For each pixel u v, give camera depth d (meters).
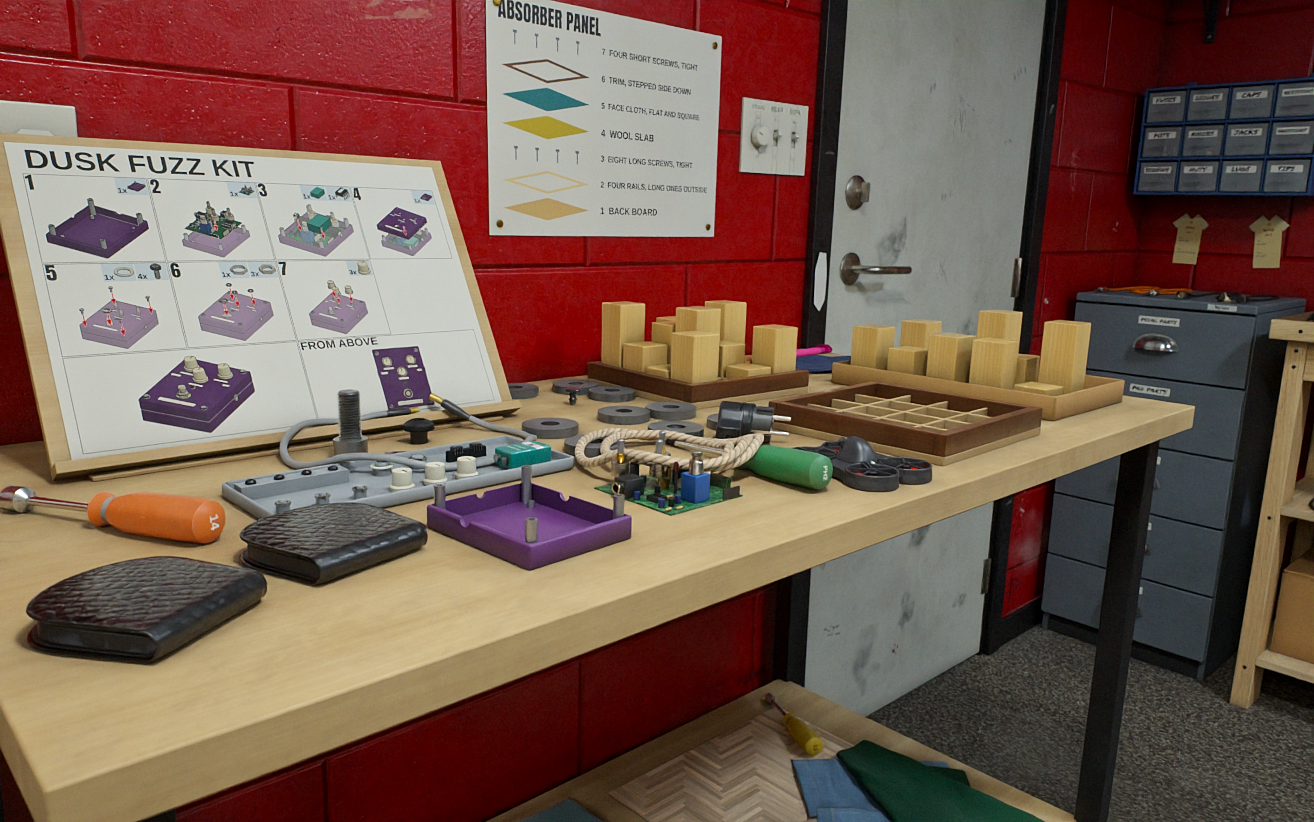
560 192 1.292
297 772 1.171
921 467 0.873
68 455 0.791
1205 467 2.223
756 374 1.216
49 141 0.863
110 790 0.395
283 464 0.856
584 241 1.336
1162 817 1.775
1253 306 2.113
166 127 0.956
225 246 0.933
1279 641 2.172
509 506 0.740
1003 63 2.021
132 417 0.830
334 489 0.774
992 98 2.014
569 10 1.255
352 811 1.233
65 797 0.384
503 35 1.194
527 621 0.541
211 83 0.977
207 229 0.927
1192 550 2.265
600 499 0.773
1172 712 2.160
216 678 0.470
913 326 1.402
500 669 0.525
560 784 1.481
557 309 1.323
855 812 1.333
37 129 0.878
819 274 1.683
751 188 1.554
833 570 1.903
